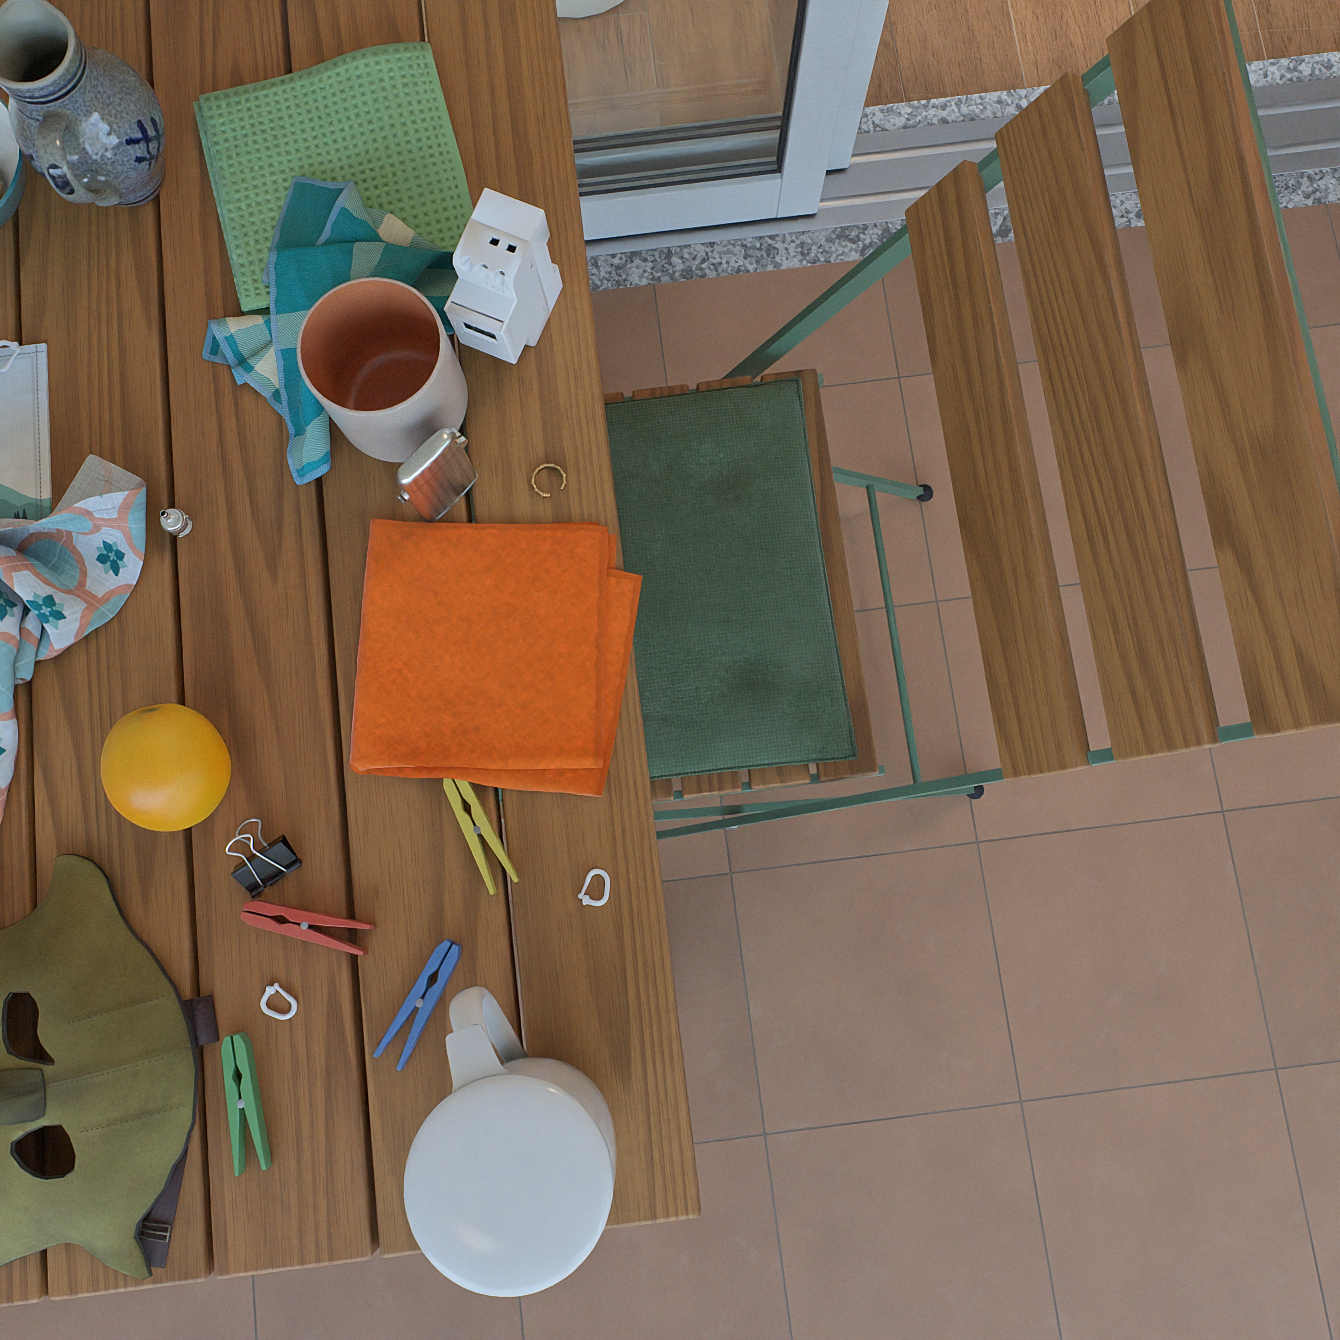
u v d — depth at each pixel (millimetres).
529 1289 475
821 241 1506
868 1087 1323
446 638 659
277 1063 624
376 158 705
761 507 943
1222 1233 1292
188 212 712
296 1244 608
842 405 1467
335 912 637
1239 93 597
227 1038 617
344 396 685
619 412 961
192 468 683
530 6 734
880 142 1528
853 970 1346
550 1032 625
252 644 664
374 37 731
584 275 702
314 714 657
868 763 938
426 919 636
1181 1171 1304
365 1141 621
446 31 732
